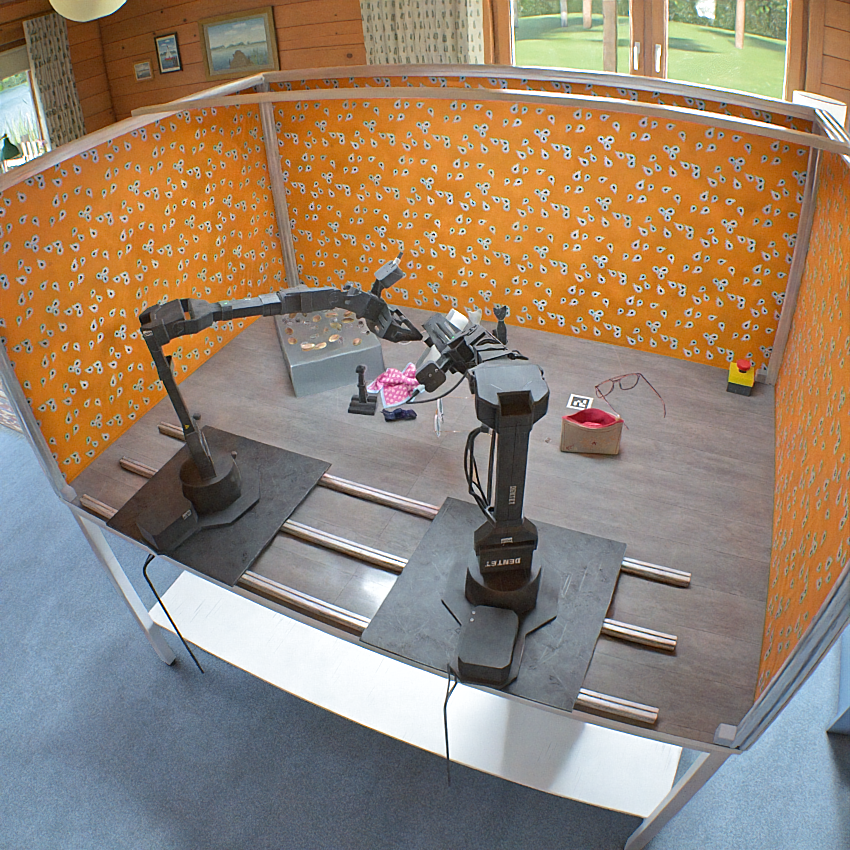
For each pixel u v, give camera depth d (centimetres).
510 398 84.0
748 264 145.8
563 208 161.4
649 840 121.5
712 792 141.8
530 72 140.6
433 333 124.8
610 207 155.2
